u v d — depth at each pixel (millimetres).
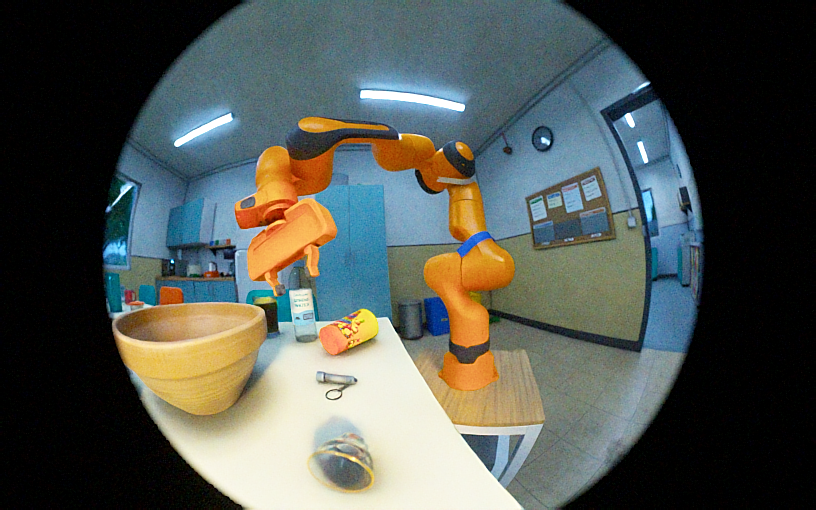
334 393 212
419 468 87
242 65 598
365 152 2566
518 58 852
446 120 2035
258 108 1246
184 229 1492
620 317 780
